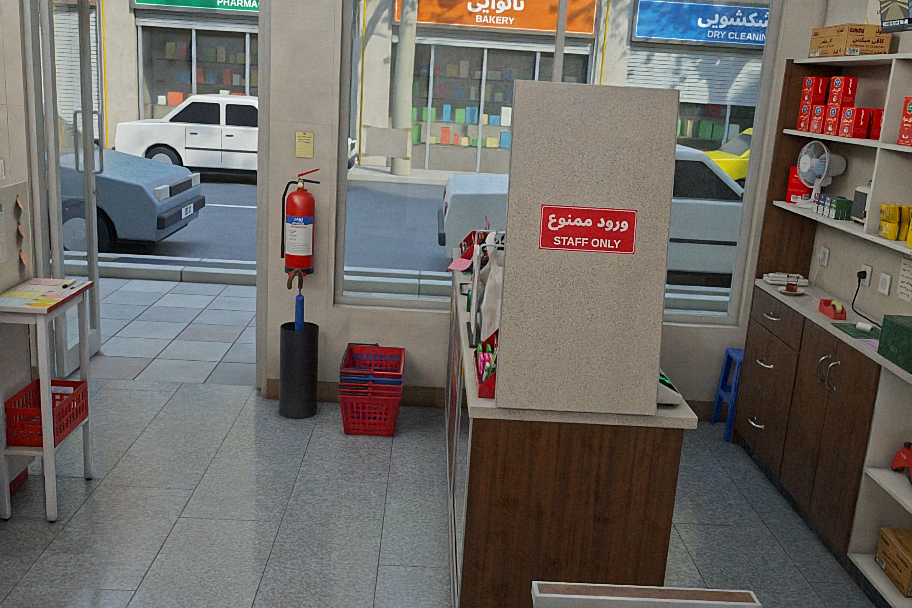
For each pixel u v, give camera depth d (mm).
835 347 3674
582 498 2550
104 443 4313
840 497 3561
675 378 5051
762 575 3495
